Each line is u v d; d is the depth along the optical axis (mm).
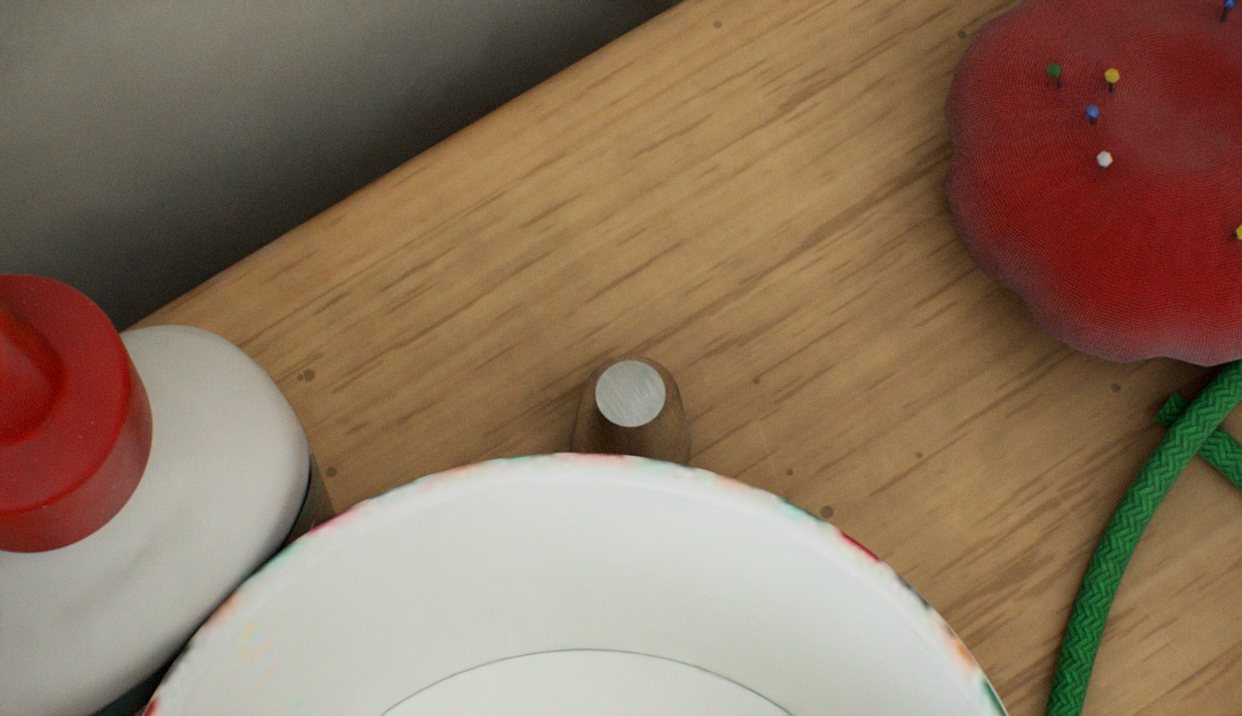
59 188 418
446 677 392
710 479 334
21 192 412
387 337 421
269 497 326
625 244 426
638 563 359
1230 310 394
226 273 425
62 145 407
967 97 408
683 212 428
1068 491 412
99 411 284
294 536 337
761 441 415
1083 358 419
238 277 424
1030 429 415
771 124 433
